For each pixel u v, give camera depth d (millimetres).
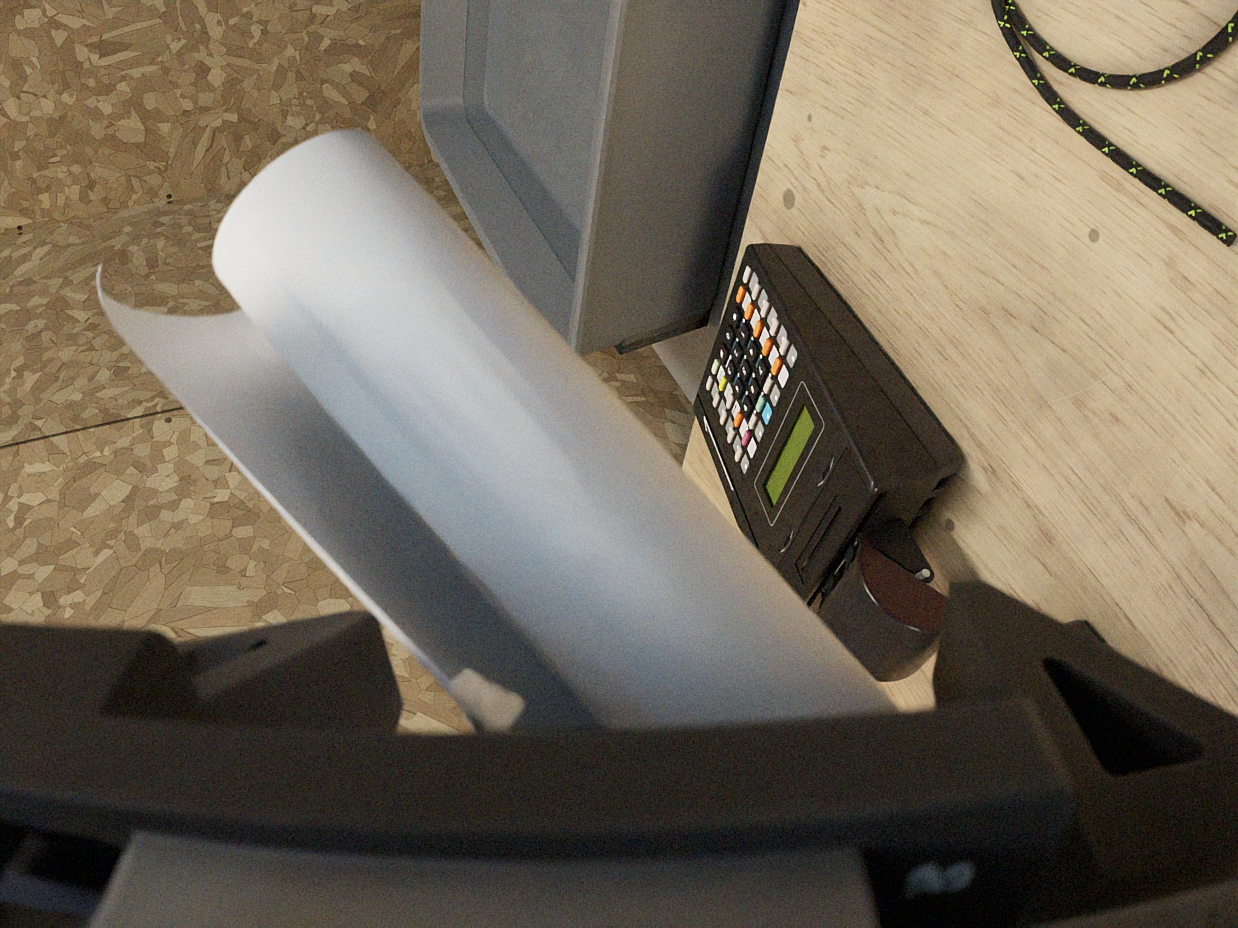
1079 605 336
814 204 456
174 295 789
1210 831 57
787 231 485
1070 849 62
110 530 579
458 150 870
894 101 378
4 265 797
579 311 574
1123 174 273
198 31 793
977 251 354
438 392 92
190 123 865
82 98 780
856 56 393
